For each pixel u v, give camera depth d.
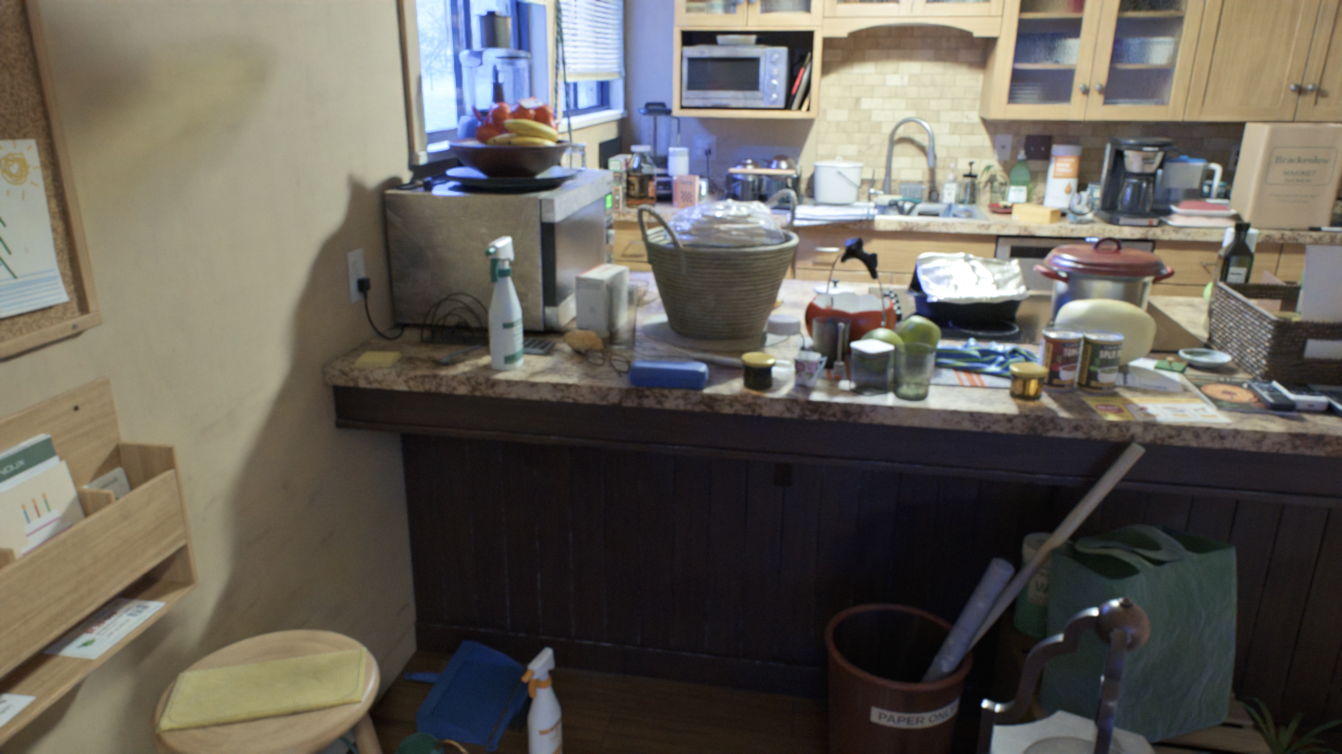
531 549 2.408
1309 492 1.726
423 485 2.406
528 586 2.445
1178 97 3.857
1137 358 1.982
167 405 1.526
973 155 4.387
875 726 1.870
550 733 2.113
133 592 1.444
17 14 1.201
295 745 1.321
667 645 2.425
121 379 1.423
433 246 2.195
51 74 1.248
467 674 2.458
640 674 2.454
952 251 3.946
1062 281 2.275
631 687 2.417
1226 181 4.233
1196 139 4.202
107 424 1.388
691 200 4.142
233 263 1.670
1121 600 1.185
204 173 1.579
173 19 1.487
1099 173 4.315
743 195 4.237
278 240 1.801
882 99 4.382
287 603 1.915
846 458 1.864
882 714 1.852
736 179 4.342
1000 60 3.930
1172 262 3.806
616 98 4.558
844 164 4.321
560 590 2.431
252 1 1.680
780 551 2.288
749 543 2.290
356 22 2.040
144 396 1.473
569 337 2.093
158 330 1.494
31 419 1.256
